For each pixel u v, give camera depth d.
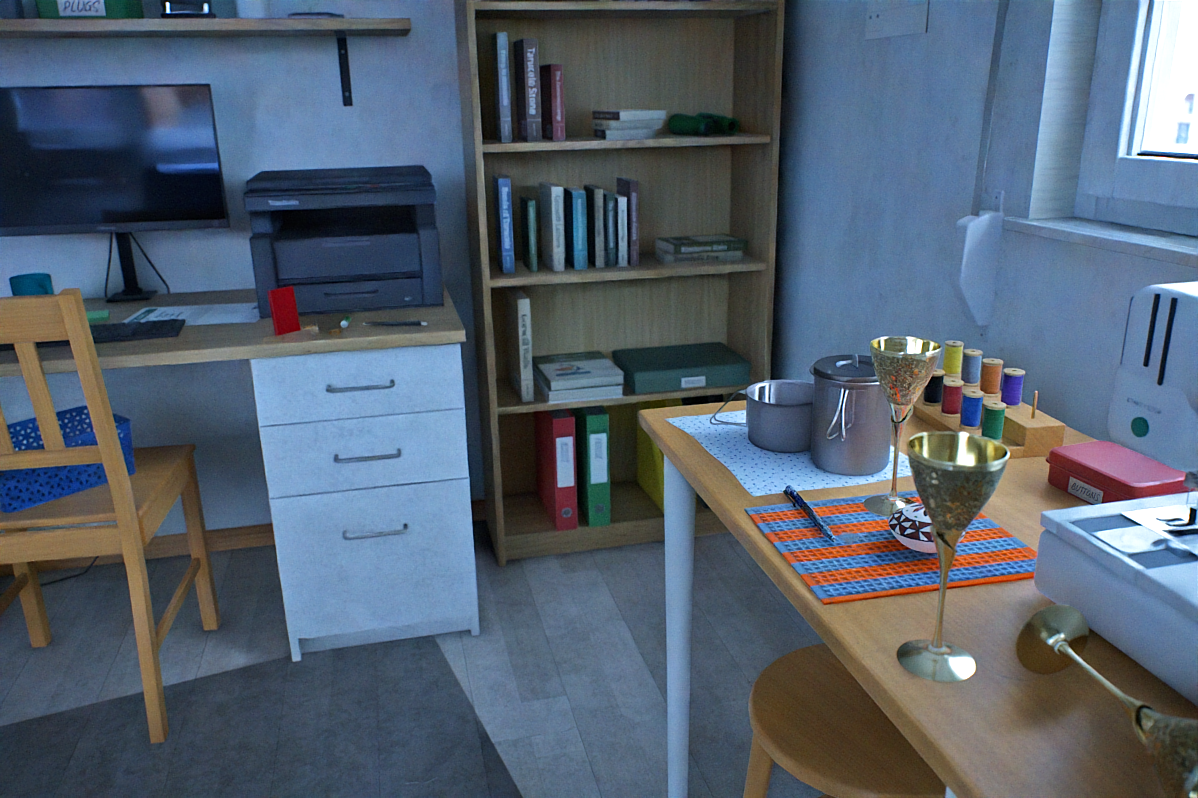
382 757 1.806
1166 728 0.619
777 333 2.679
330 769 1.777
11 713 1.961
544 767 1.770
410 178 2.106
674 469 1.402
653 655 2.117
